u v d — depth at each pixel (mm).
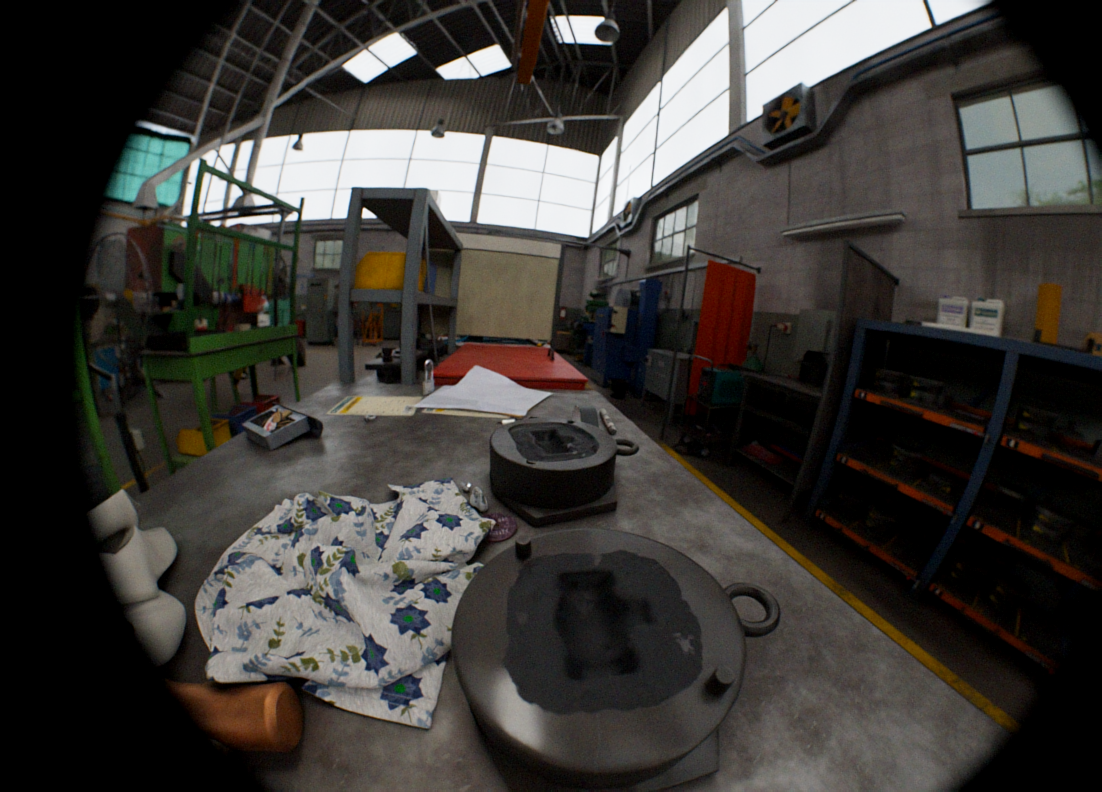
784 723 111
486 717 80
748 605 225
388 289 791
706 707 94
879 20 1042
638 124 6321
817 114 1938
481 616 136
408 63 5482
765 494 2027
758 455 2286
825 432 1580
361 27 3496
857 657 148
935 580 817
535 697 95
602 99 8668
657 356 3776
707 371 2630
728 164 3278
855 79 1347
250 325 3160
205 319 2191
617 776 64
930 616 752
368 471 351
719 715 89
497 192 8539
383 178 7065
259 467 267
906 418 1552
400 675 116
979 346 777
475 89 7177
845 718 101
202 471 202
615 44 5913
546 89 7955
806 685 136
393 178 7193
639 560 203
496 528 306
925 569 866
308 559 155
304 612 123
